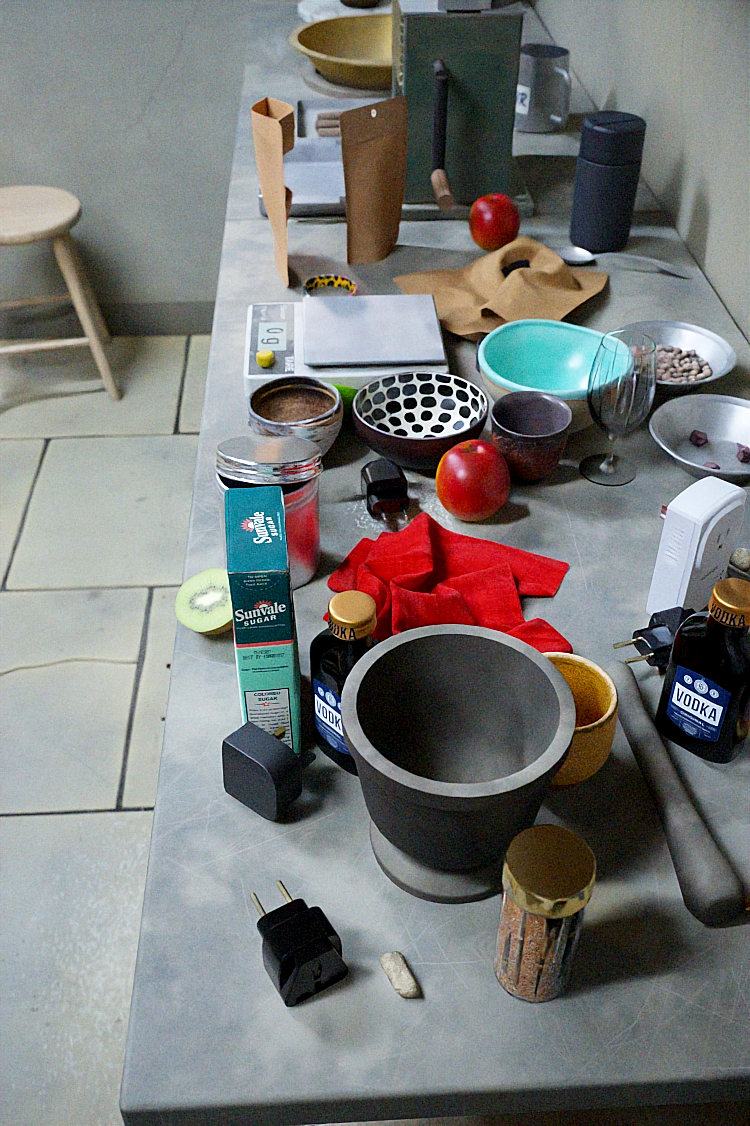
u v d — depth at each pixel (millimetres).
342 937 690
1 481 2523
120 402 2787
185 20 2551
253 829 752
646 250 1473
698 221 1450
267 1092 616
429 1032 643
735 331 1301
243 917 700
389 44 2132
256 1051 634
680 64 1500
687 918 701
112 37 2565
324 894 713
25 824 1792
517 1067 627
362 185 1373
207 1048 635
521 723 715
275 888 717
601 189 1400
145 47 2583
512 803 624
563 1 2173
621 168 1382
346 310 1240
